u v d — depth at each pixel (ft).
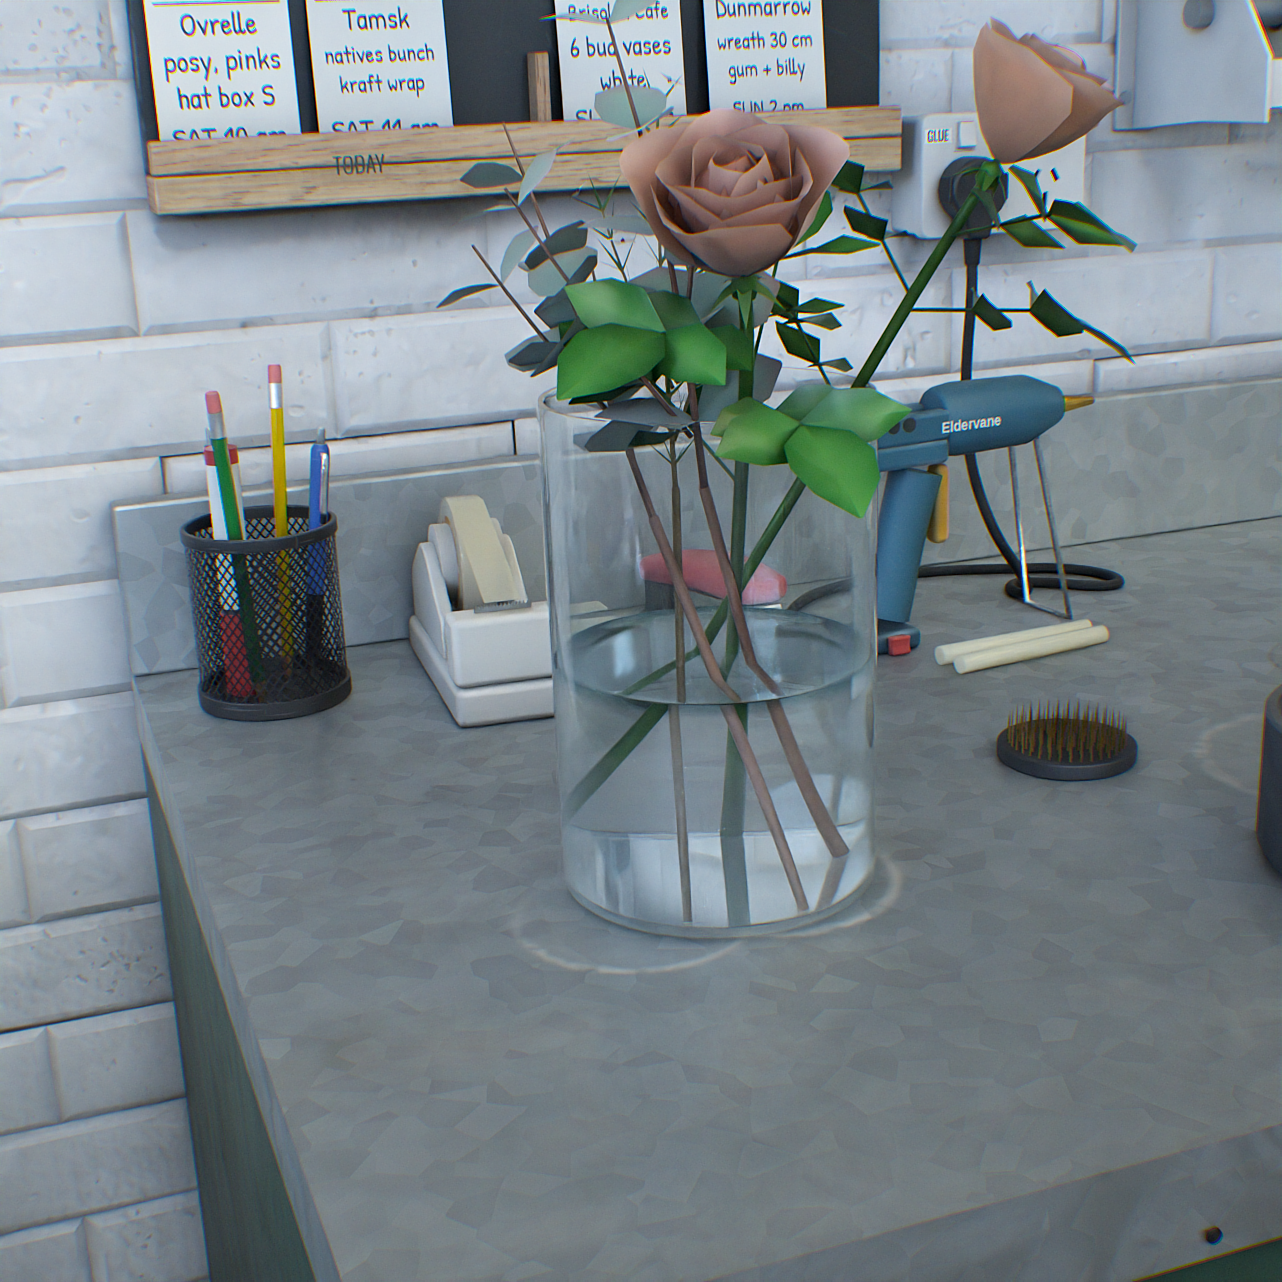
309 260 3.372
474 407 3.556
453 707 3.066
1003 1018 2.069
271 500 3.385
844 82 3.596
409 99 3.279
